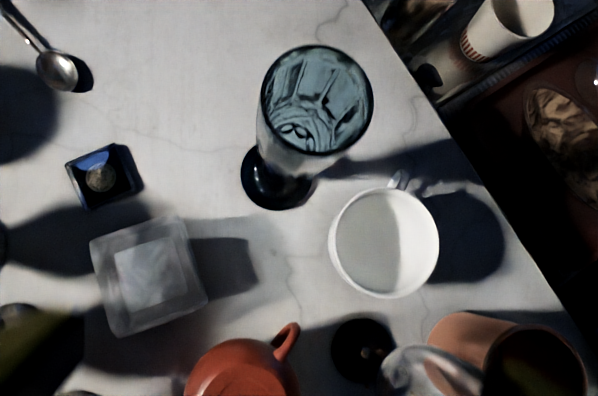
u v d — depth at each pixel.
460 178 0.433
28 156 0.391
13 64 0.401
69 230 0.386
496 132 0.570
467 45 0.569
